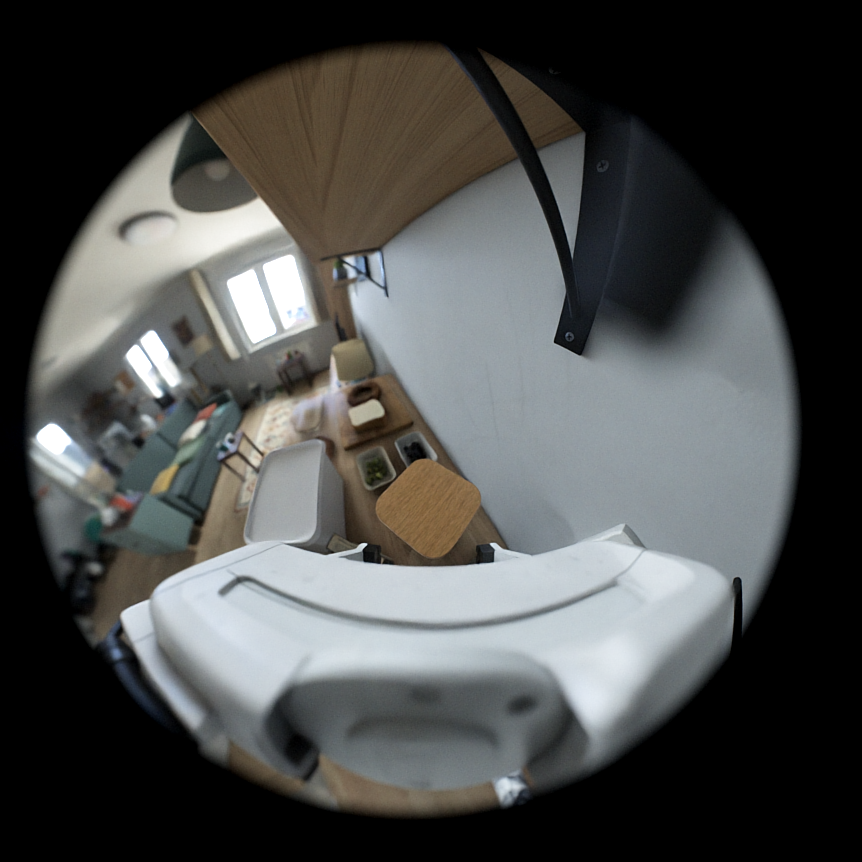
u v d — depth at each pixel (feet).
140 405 4.585
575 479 0.452
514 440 0.724
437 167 0.224
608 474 0.332
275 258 5.285
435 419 1.632
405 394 2.318
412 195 0.389
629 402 0.247
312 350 9.201
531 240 0.290
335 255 1.171
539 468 0.614
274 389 9.650
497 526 1.077
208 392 6.981
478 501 0.611
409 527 0.571
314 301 7.376
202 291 3.981
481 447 1.020
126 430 4.278
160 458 3.371
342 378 3.188
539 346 0.453
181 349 5.058
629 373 0.230
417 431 1.833
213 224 1.837
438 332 1.021
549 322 0.384
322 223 0.497
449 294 0.758
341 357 2.920
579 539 0.447
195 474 3.823
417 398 1.953
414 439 1.706
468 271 0.571
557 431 0.491
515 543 0.896
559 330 0.353
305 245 0.709
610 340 0.247
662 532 0.171
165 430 3.855
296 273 6.284
